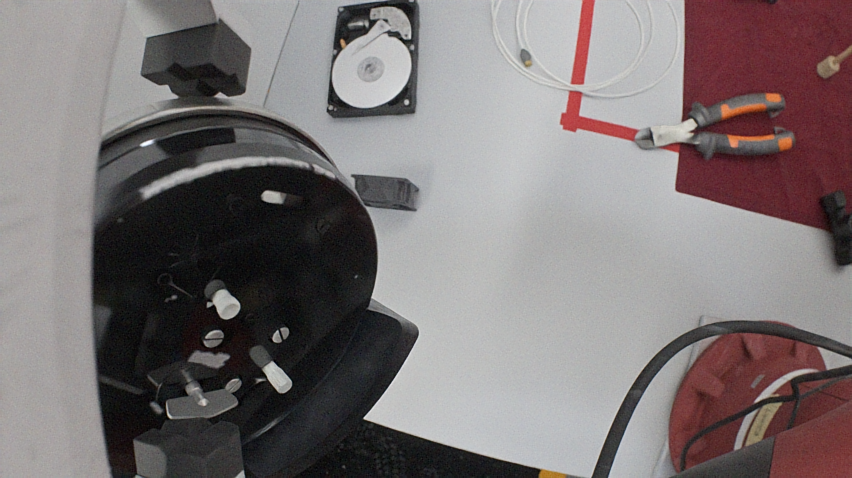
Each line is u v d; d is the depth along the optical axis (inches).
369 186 16.16
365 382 5.22
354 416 5.19
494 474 43.19
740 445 10.66
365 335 5.31
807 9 14.26
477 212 17.49
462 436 16.80
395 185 16.04
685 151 15.63
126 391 2.93
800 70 14.36
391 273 18.09
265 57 19.38
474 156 17.72
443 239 17.72
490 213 17.37
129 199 2.33
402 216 18.20
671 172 15.76
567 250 16.53
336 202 3.78
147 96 13.27
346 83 18.40
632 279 15.82
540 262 16.74
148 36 2.72
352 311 4.93
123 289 2.54
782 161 14.47
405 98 17.66
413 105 17.93
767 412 10.06
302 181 3.35
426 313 17.61
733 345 13.76
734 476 3.85
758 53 14.97
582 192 16.58
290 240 3.59
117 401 2.90
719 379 13.60
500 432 16.46
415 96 18.26
